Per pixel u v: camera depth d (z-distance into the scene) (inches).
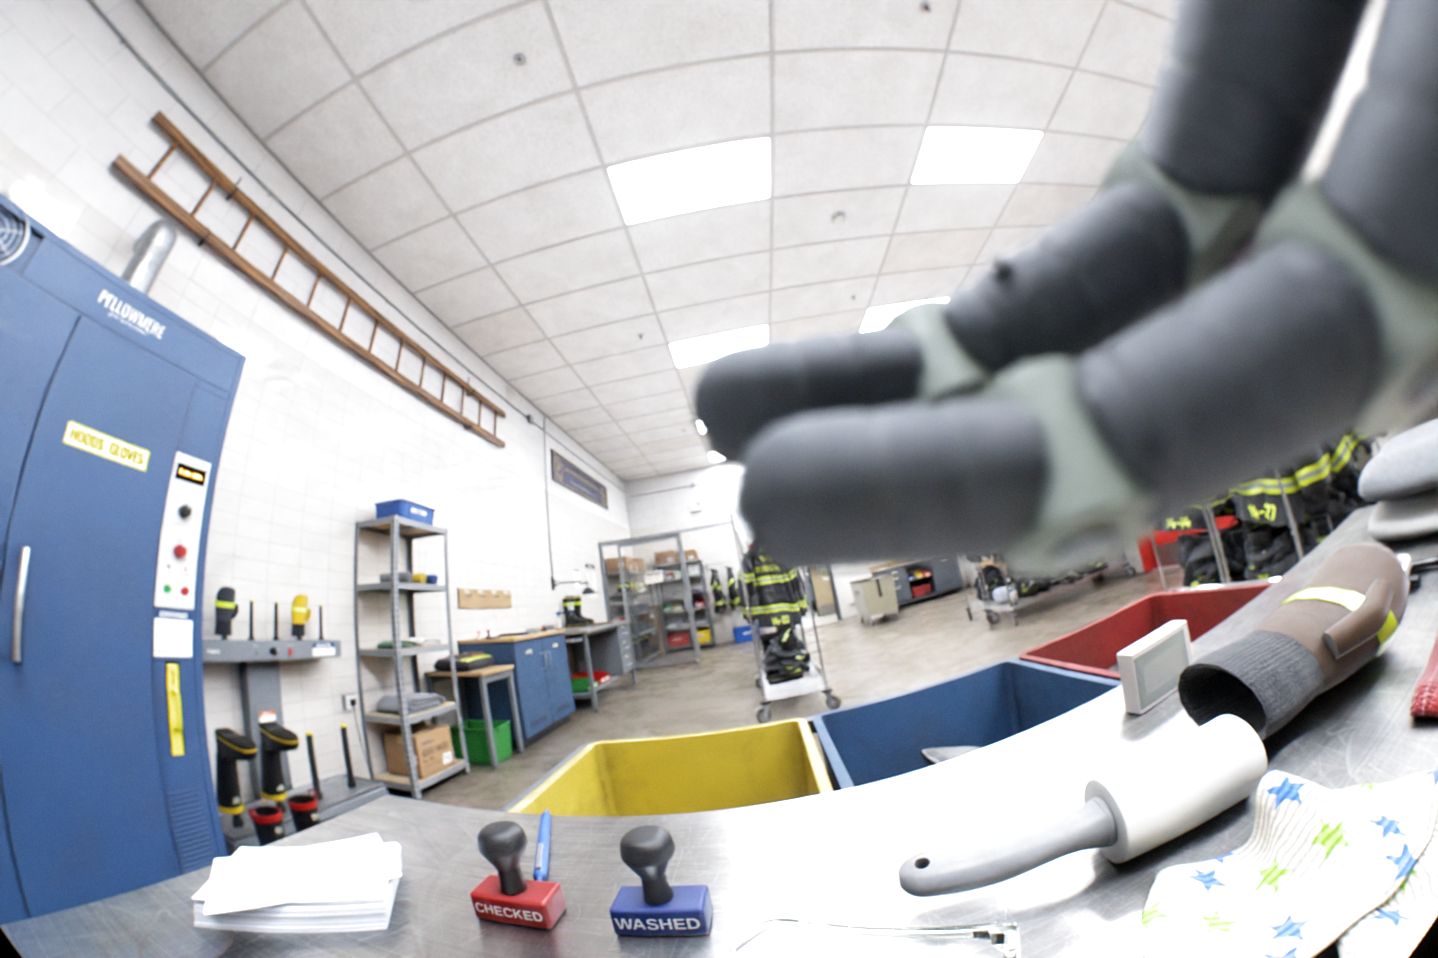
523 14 61.02
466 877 8.03
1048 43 70.94
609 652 200.05
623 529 354.83
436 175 91.46
